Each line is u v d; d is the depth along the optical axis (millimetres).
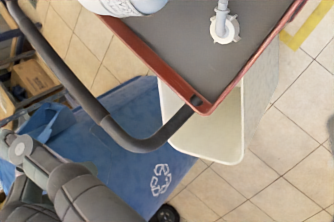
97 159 958
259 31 432
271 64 1129
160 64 524
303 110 1254
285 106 1293
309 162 1280
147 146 425
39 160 144
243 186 1490
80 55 1925
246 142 881
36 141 157
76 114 1193
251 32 438
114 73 1789
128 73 1728
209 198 1629
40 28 2085
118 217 109
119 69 1759
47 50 477
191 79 506
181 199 1749
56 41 2039
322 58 1178
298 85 1247
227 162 888
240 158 860
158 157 1155
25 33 491
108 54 1782
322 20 1152
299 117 1269
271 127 1345
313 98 1223
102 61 1824
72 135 1009
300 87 1244
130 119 1209
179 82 510
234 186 1519
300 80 1239
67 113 1057
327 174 1244
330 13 1132
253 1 428
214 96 490
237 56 456
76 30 1894
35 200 133
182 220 1797
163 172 1148
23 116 1610
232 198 1544
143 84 1494
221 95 487
